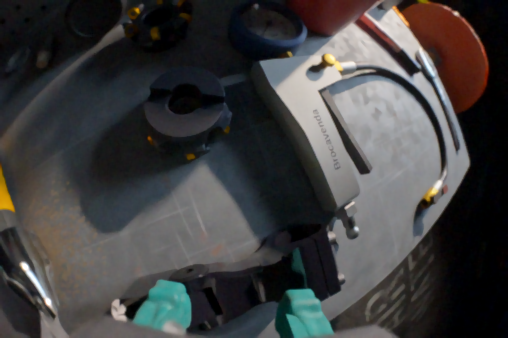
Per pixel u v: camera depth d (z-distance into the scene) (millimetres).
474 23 1429
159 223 130
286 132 147
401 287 1162
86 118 125
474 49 179
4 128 96
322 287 97
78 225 114
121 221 124
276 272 101
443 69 303
